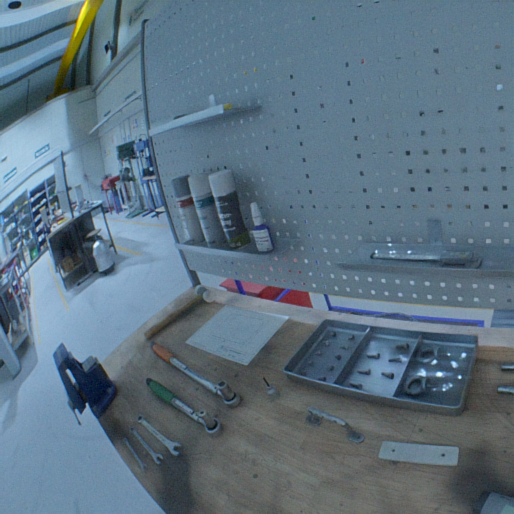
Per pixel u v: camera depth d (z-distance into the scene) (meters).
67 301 1.425
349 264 0.591
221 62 0.604
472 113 0.582
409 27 0.540
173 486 0.235
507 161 0.604
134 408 0.355
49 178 2.685
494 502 0.344
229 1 0.547
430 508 0.359
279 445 0.430
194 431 0.392
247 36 0.575
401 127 0.608
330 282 0.772
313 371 0.620
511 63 0.542
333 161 0.652
